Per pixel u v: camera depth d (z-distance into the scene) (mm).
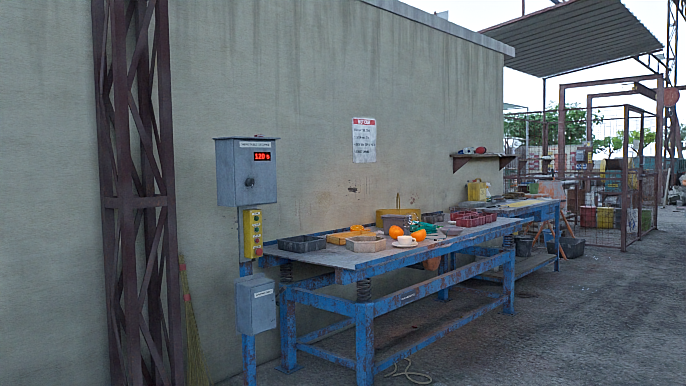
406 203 4346
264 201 2483
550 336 3547
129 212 2187
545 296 4569
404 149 4293
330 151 3577
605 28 6804
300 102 3334
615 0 5715
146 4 2429
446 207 4885
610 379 2840
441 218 4061
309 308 3469
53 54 2179
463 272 3401
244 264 2517
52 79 2180
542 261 5192
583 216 8996
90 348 2345
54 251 2212
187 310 2635
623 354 3193
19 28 2076
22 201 2109
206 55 2771
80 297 2304
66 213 2245
